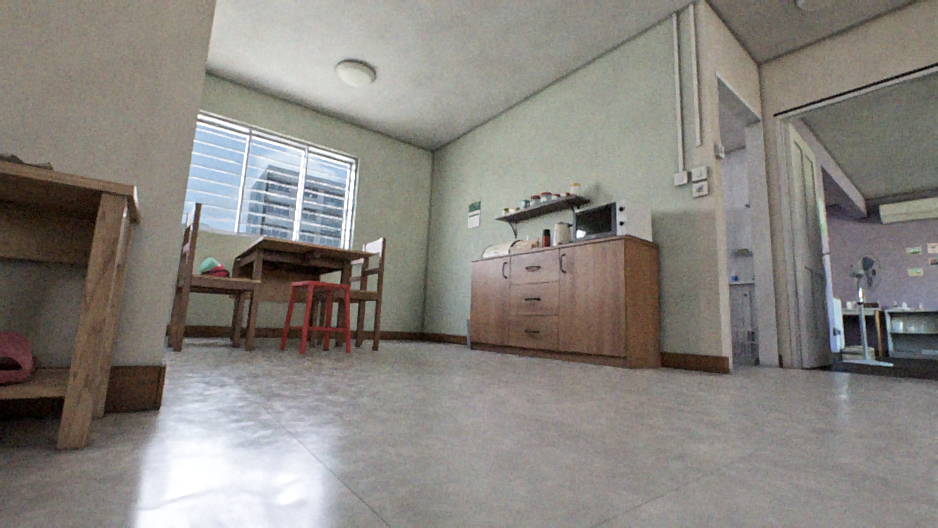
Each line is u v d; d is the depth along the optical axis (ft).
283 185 14.297
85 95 2.952
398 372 5.920
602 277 8.750
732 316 14.711
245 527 1.409
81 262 2.754
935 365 13.917
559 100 12.419
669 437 2.893
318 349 9.501
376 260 16.050
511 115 14.178
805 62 10.474
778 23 9.814
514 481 1.950
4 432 2.291
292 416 3.021
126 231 2.734
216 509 1.528
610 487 1.924
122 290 2.870
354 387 4.441
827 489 1.996
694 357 8.383
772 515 1.682
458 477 1.970
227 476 1.846
